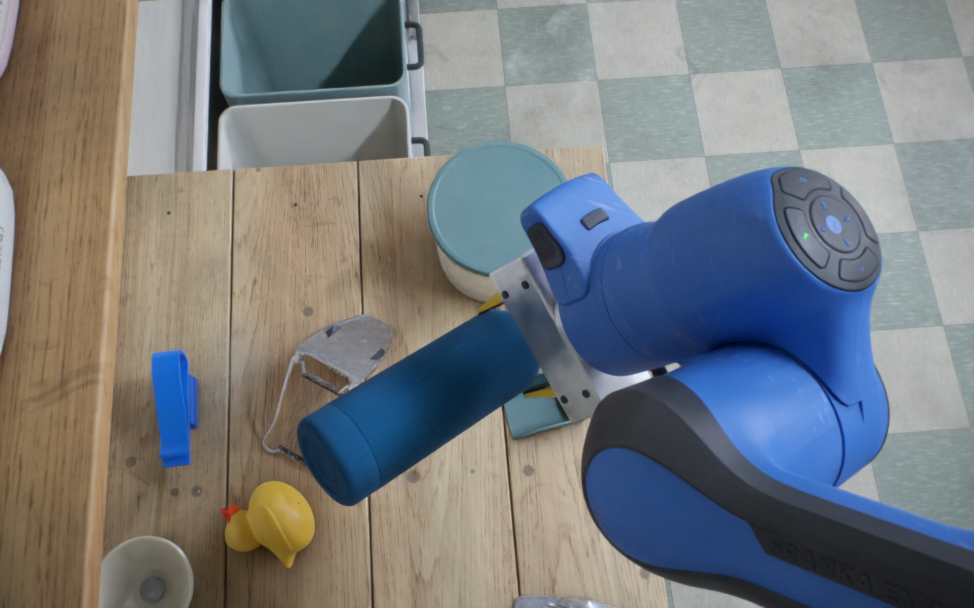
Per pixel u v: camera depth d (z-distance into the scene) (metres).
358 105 1.493
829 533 0.357
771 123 2.115
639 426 0.413
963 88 2.148
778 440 0.419
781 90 2.147
